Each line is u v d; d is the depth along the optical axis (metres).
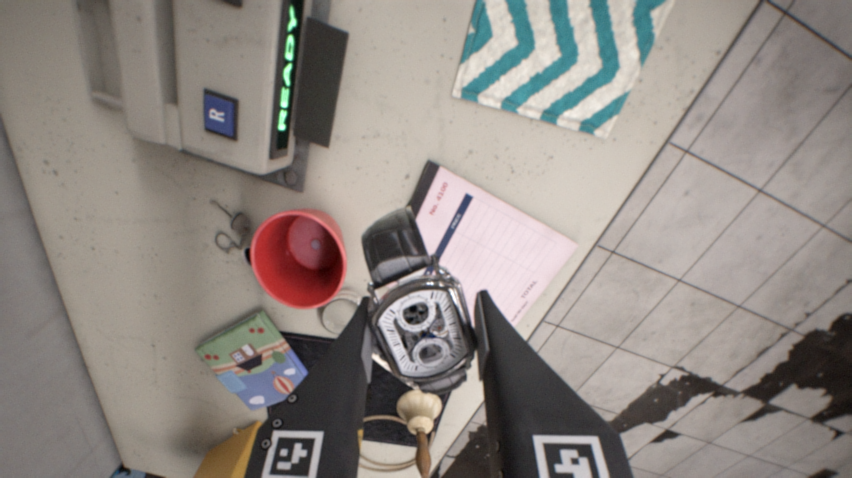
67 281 0.490
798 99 0.860
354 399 0.118
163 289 0.487
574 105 0.313
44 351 0.508
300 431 0.109
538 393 0.103
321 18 0.286
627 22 0.271
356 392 0.120
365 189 0.381
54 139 0.368
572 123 0.322
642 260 1.198
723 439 1.762
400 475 0.748
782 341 1.352
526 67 0.298
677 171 1.009
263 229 0.333
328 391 0.117
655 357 1.463
